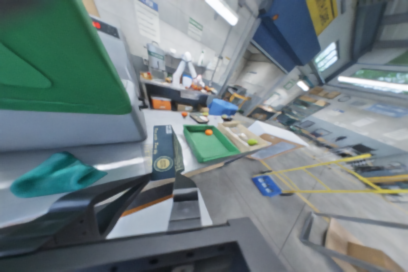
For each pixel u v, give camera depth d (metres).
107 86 0.152
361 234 1.200
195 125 0.597
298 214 1.167
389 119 3.046
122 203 0.076
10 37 0.085
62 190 0.241
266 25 1.630
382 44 2.821
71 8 0.077
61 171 0.266
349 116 3.654
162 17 1.233
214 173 1.295
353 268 0.744
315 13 1.793
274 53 2.143
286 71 2.756
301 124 4.428
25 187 0.217
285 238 0.917
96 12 0.853
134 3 1.083
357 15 2.012
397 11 2.071
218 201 1.012
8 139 0.239
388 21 2.212
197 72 2.002
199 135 0.630
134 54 1.451
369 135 3.381
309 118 4.598
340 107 3.790
